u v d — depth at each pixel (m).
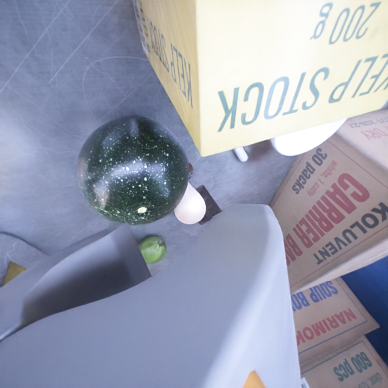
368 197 0.282
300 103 0.086
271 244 0.052
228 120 0.081
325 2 0.060
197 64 0.063
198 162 0.321
